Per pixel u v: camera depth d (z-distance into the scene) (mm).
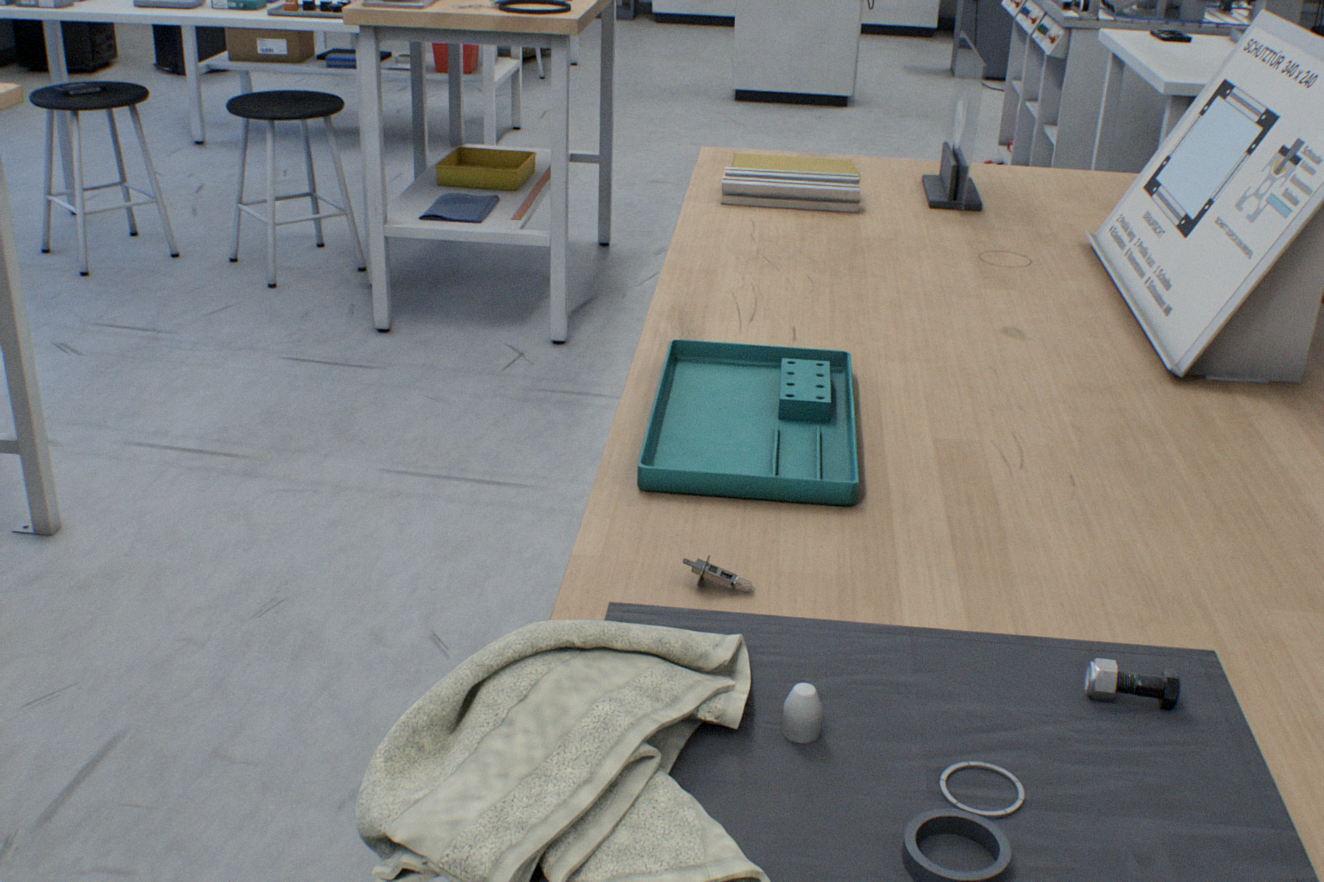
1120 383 1323
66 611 2478
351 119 6124
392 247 4467
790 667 872
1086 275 1623
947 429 1211
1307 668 891
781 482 1067
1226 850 729
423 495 2930
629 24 8856
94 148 5524
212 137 5745
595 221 4809
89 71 6921
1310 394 1316
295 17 3808
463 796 711
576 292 4131
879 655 887
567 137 3514
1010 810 750
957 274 1608
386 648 2411
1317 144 1298
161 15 3789
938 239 1733
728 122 6322
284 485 2949
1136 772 787
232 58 5677
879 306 1497
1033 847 728
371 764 741
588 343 3758
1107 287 1586
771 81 6671
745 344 1319
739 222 1768
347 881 1897
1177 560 1014
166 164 5327
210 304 3935
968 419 1233
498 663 774
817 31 6552
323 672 2340
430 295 4063
